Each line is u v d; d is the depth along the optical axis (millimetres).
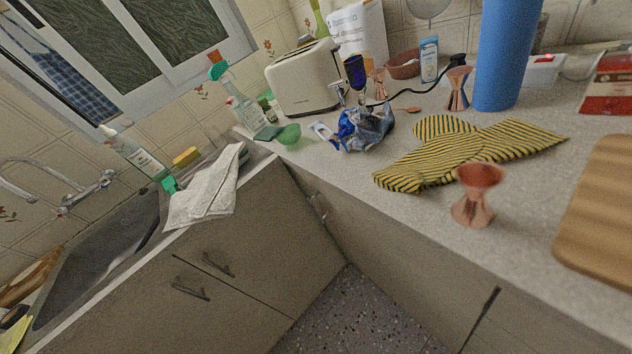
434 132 420
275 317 909
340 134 512
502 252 239
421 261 377
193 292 571
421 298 549
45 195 727
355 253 827
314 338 1023
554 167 283
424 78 569
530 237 239
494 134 353
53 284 611
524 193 275
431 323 664
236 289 717
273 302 864
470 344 502
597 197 225
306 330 1062
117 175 828
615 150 251
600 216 213
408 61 690
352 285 1129
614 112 297
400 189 346
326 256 984
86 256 759
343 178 436
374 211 366
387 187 367
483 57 354
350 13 645
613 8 385
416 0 562
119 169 825
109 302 484
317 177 483
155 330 586
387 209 341
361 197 381
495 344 383
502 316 293
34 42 1344
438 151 378
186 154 869
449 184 328
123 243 830
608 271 184
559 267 211
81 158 749
